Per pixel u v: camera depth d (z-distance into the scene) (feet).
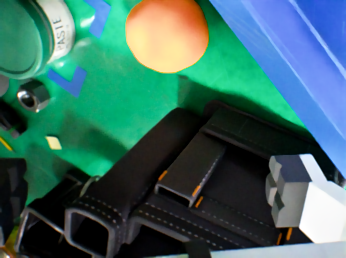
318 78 0.734
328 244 0.262
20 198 0.340
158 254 0.766
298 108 0.686
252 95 0.998
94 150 1.264
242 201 0.808
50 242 1.338
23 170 0.343
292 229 0.742
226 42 0.958
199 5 0.938
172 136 0.928
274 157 0.404
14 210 0.336
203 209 0.755
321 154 0.951
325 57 0.831
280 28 0.710
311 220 0.375
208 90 1.033
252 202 0.815
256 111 1.015
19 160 0.332
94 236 0.750
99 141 1.239
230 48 0.961
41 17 0.970
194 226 0.724
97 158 1.276
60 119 1.251
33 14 0.937
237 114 1.000
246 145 0.898
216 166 0.861
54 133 1.288
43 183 1.420
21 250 1.216
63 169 1.352
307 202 0.376
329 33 0.843
